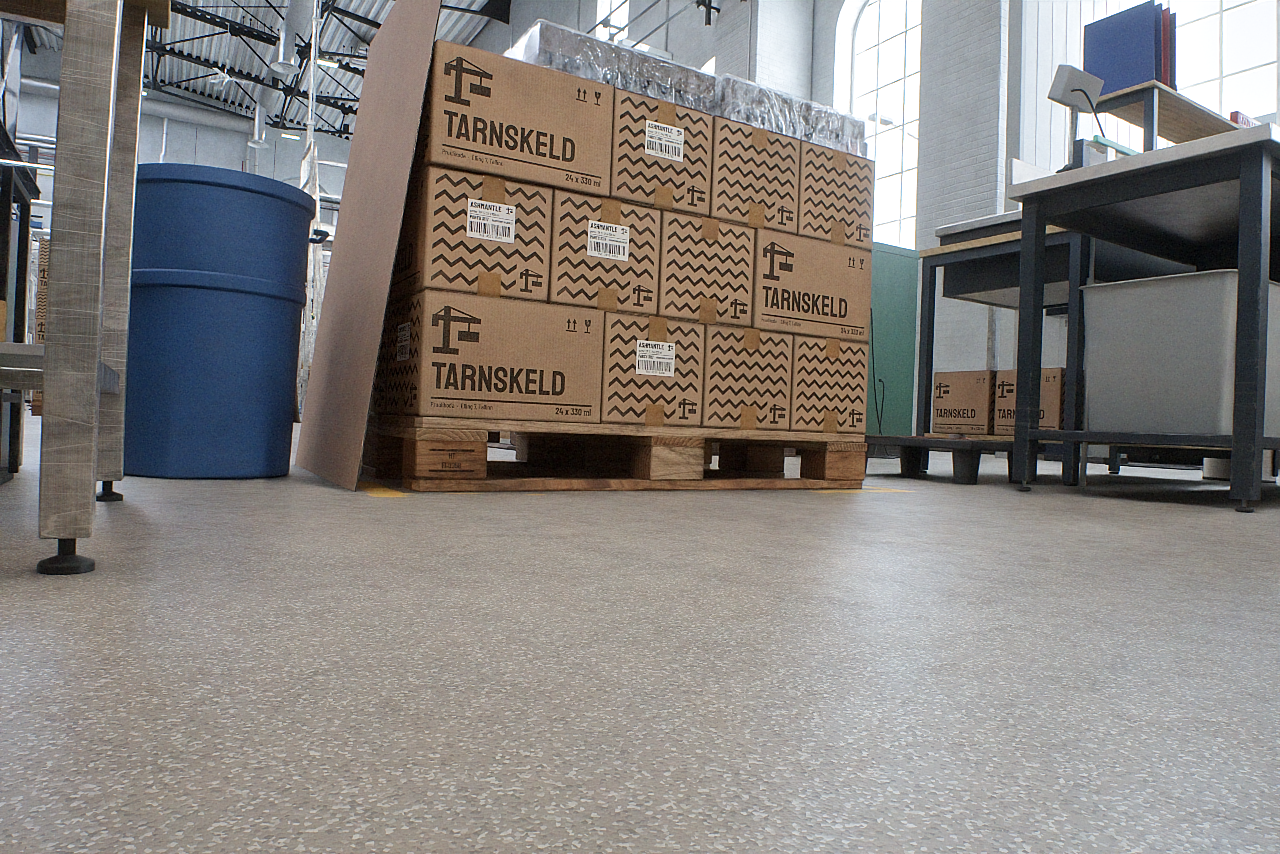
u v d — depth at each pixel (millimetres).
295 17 22093
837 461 2127
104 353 1181
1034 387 2358
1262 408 1860
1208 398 2054
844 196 2123
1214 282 2036
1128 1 7106
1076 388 2725
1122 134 7074
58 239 664
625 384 1802
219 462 1636
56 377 666
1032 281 2352
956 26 8172
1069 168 2848
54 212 662
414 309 1614
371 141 1966
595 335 1756
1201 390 2068
